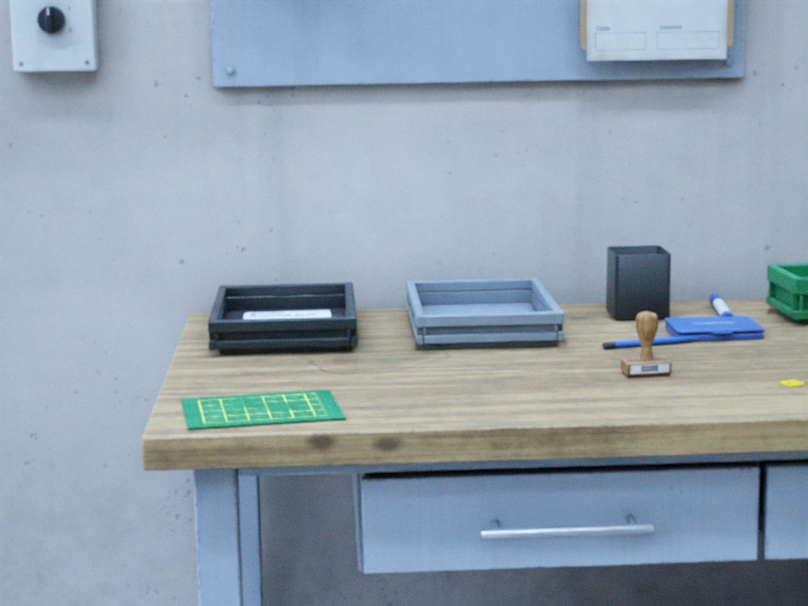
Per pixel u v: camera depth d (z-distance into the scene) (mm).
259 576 2456
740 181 2485
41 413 2501
